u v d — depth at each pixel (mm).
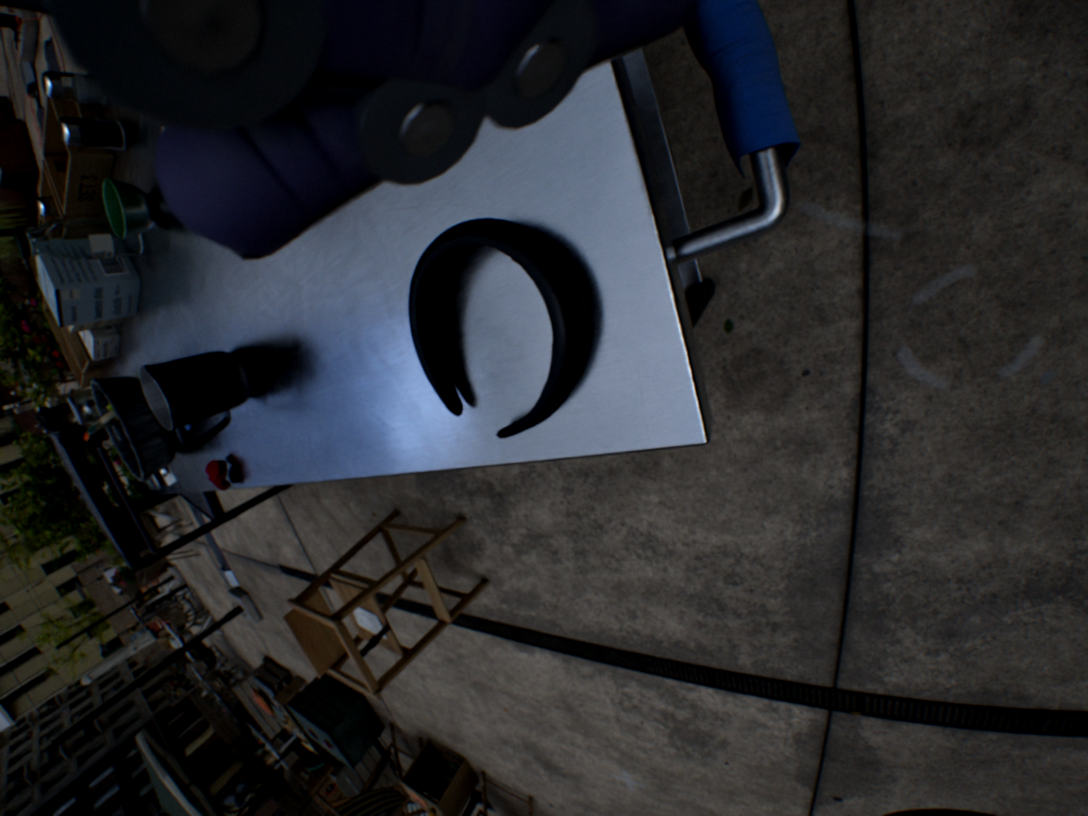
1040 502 769
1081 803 888
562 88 55
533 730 2354
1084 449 695
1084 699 821
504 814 3337
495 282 281
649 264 225
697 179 901
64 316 592
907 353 817
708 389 1075
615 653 1679
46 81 417
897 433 881
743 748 1521
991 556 857
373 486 2163
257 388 539
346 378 418
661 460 1228
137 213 481
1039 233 629
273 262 409
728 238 253
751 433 1059
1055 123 558
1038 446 741
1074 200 582
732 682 1417
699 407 243
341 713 3787
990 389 758
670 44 819
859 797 1318
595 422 284
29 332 3506
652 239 219
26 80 2862
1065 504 742
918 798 1189
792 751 1398
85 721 3429
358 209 320
